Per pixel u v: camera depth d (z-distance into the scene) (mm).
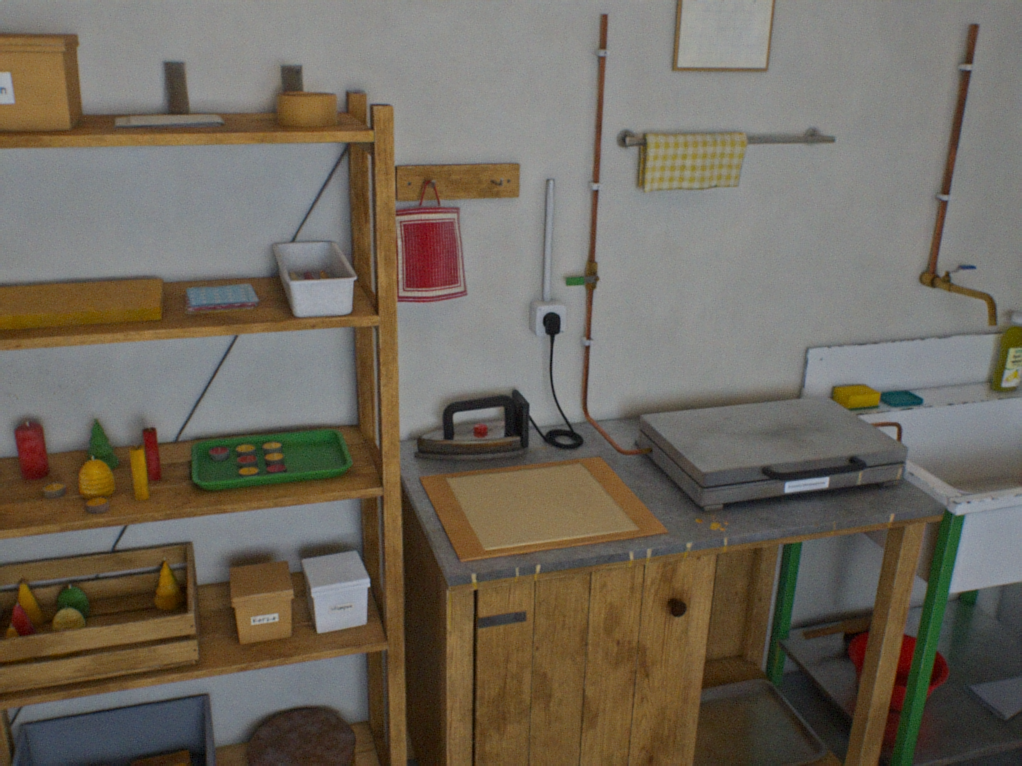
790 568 2627
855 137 2280
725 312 2343
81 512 1761
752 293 2347
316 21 1855
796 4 2123
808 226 2327
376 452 2071
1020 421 2578
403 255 2012
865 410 2438
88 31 1750
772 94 2181
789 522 1891
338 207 1989
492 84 1993
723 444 2015
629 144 2056
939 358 2567
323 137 1622
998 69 2328
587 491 1984
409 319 2118
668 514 1911
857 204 2345
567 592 1795
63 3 1723
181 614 1873
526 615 1786
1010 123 2392
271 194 1942
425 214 1980
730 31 2088
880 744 2227
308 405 2119
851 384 2512
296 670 2345
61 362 1937
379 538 2285
